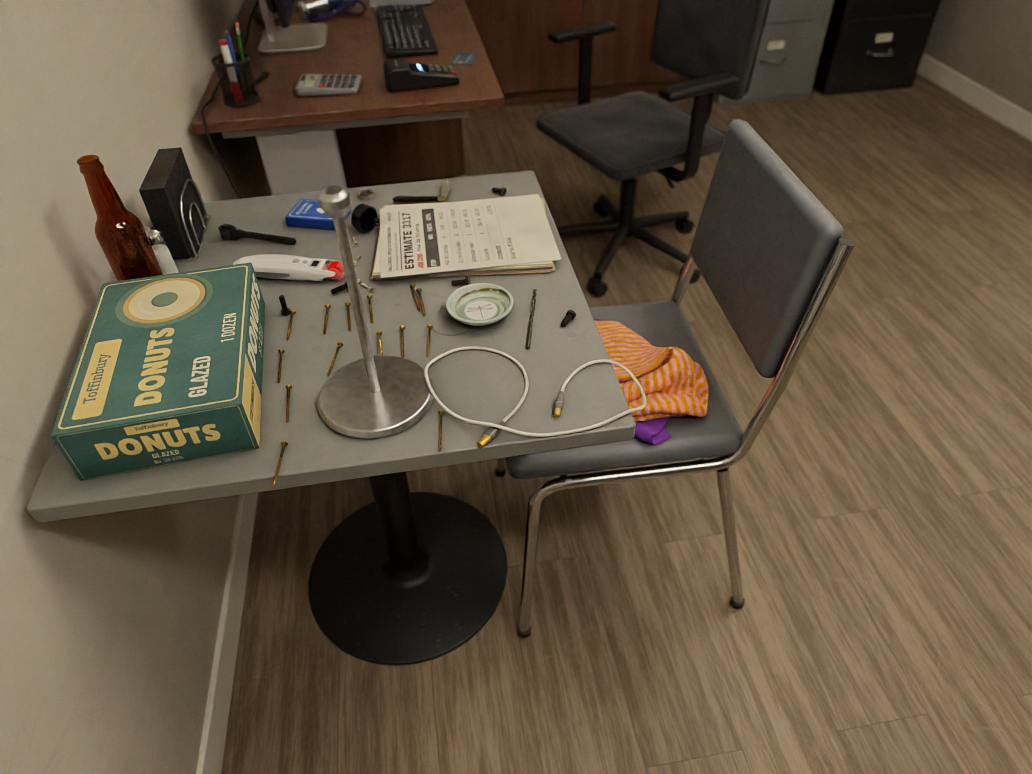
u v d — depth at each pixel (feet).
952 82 11.517
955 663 4.594
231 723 4.419
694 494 5.653
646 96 7.763
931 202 8.979
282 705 4.494
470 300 3.453
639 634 4.791
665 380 3.954
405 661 4.661
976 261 7.983
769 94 11.452
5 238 2.793
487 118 11.254
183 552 4.165
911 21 11.048
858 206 8.947
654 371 4.000
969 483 5.671
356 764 4.226
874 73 11.511
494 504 5.626
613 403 2.947
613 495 5.665
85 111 3.632
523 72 11.177
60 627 2.825
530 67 11.144
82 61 3.672
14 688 2.498
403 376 3.037
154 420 2.599
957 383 6.526
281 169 5.670
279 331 3.357
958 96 11.430
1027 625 4.774
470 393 3.012
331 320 3.411
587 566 5.190
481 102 5.451
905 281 7.730
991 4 10.619
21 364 2.791
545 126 7.379
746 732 4.309
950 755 4.187
